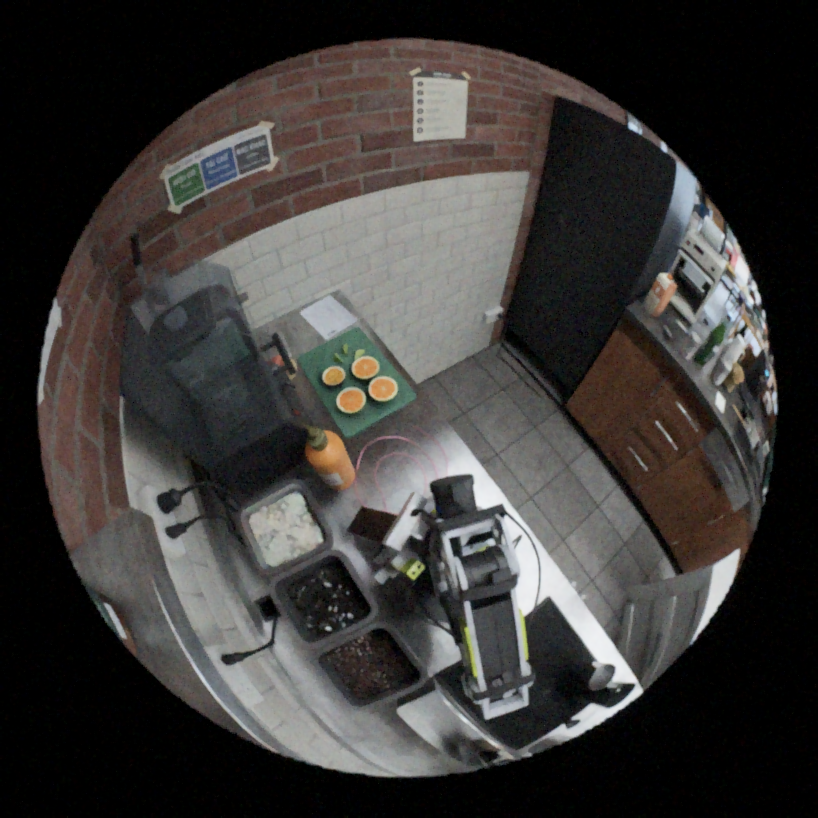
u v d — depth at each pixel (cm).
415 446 83.3
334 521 73.5
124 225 47.1
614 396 142.5
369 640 51.1
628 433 142.7
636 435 137.8
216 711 10.2
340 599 56.6
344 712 48.3
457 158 91.5
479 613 32.3
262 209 73.9
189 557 50.9
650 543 145.4
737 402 87.9
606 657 51.7
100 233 40.9
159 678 9.9
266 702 35.8
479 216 120.4
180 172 48.3
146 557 16.5
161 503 44.5
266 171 64.9
